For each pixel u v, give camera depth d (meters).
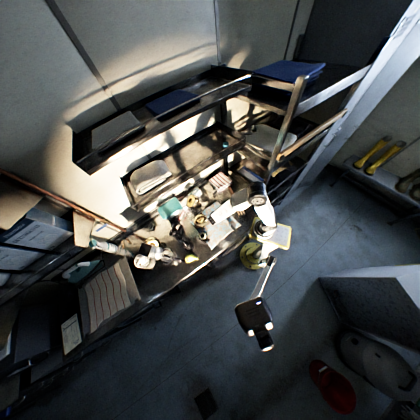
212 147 0.802
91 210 0.810
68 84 0.410
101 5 0.336
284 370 1.138
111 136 0.445
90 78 0.431
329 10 0.609
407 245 1.419
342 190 1.924
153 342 1.425
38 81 0.368
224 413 1.061
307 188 2.049
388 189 1.391
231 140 0.807
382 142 1.323
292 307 1.374
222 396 1.120
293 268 1.560
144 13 0.390
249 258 1.616
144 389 1.226
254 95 0.622
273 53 0.736
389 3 0.475
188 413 1.095
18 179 0.471
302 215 1.857
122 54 0.433
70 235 0.657
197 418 1.070
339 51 0.672
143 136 0.438
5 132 0.396
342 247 1.559
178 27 0.457
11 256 0.534
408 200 1.289
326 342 1.177
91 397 1.245
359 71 0.562
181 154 0.819
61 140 0.501
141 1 0.369
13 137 0.415
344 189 1.926
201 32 0.503
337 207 1.814
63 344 0.793
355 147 1.665
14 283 0.581
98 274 0.994
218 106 0.809
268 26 0.614
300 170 1.335
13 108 0.374
